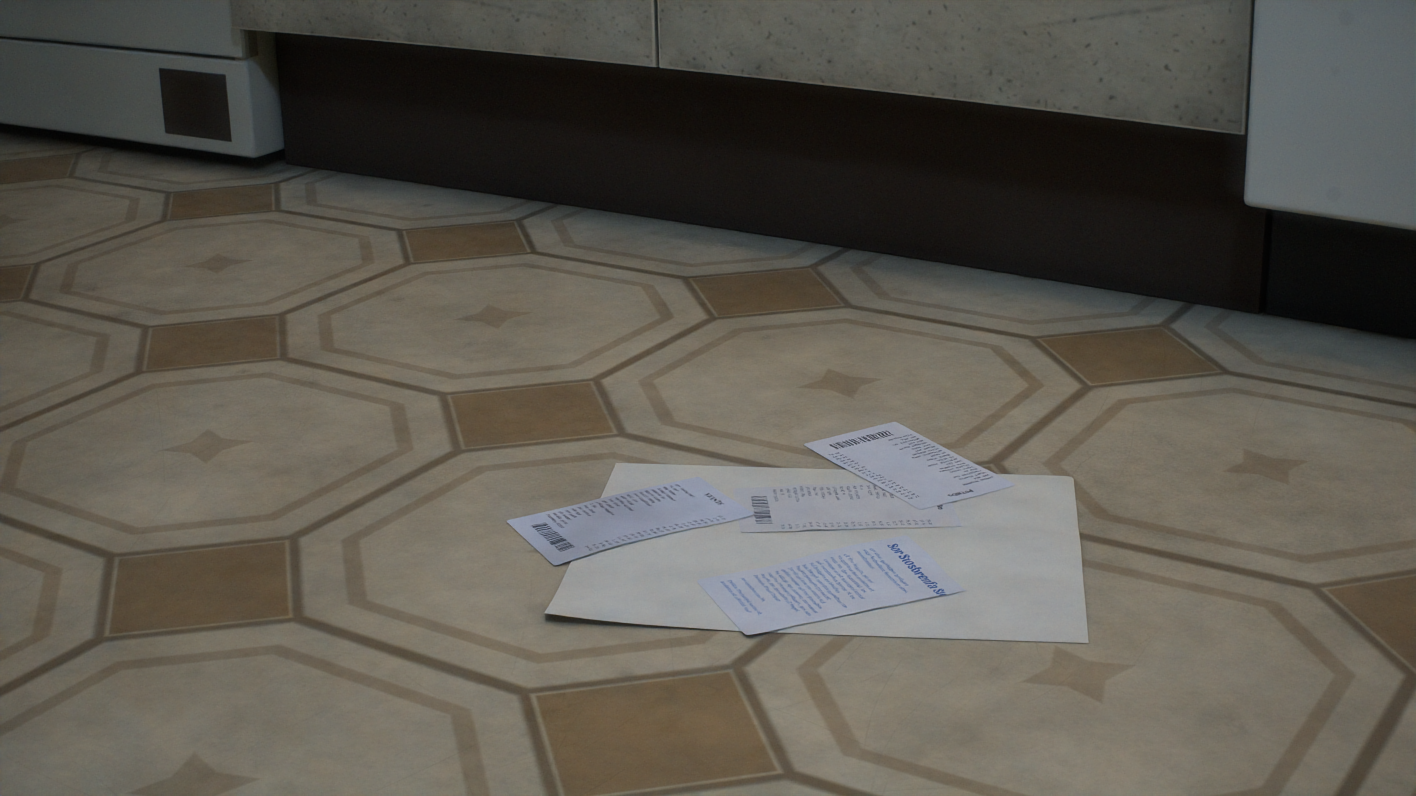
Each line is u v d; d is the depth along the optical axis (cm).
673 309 149.8
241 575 107.6
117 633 101.1
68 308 153.9
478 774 87.9
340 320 149.1
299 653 98.9
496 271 160.1
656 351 140.9
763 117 164.3
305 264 163.4
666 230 170.2
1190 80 136.9
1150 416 127.1
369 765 88.7
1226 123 136.5
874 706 93.0
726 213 169.5
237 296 155.5
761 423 127.4
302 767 88.5
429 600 104.4
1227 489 115.8
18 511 116.2
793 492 116.5
